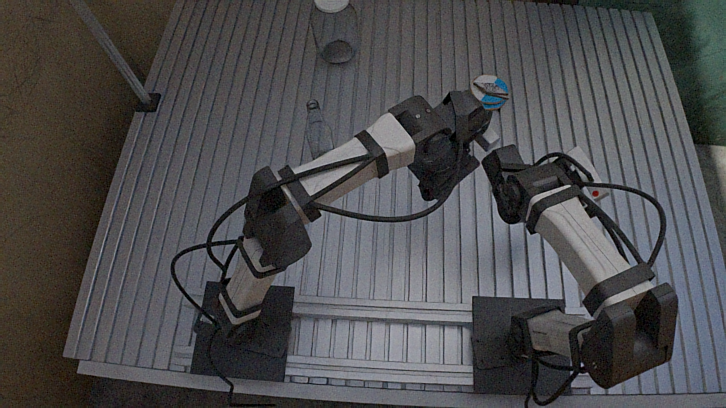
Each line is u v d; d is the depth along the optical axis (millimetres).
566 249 554
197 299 937
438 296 970
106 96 1634
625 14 1312
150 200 1082
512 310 907
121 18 1578
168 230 1061
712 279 965
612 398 873
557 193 581
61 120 1400
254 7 1348
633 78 1206
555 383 845
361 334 940
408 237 1040
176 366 918
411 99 611
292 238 571
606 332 473
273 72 1240
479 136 706
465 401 883
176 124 1173
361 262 1006
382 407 1582
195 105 1197
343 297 935
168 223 1063
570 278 978
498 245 1014
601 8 1322
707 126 1877
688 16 1359
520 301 914
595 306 500
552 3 1391
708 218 1027
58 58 1355
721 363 887
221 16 1337
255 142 1143
